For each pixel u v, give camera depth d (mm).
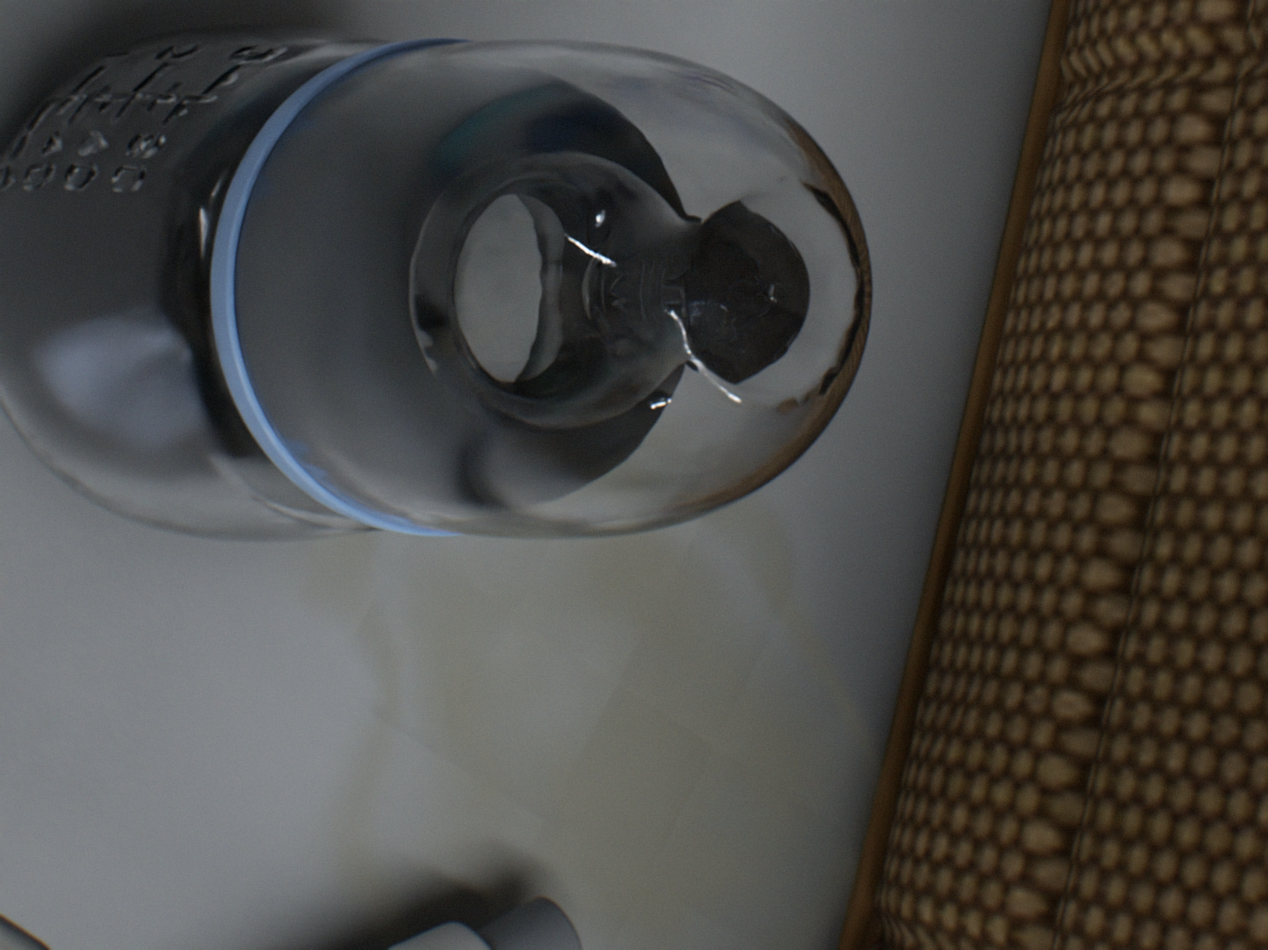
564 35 335
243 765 302
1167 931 290
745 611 344
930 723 343
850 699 352
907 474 361
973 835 324
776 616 346
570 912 325
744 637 343
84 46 298
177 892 295
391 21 321
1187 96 340
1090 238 347
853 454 356
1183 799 296
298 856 304
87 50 298
